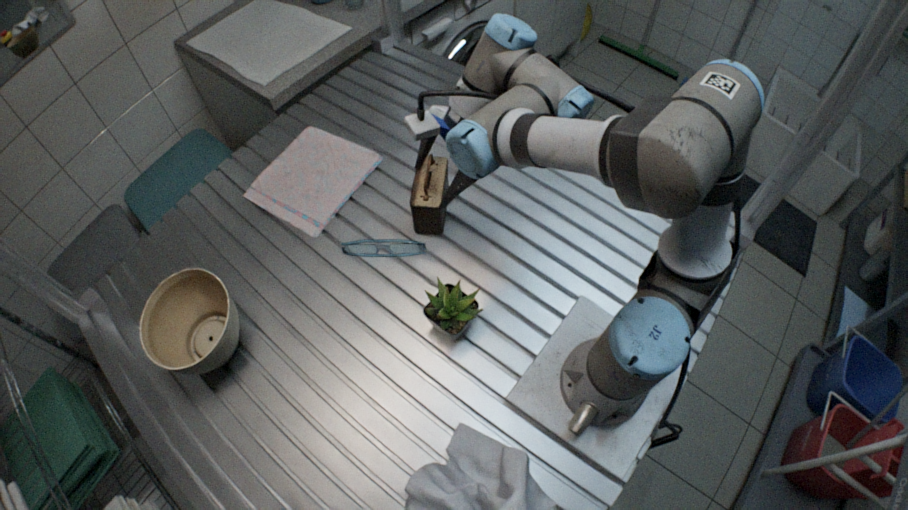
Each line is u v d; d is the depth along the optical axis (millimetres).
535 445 590
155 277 743
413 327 680
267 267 736
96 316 689
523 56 493
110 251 1110
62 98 945
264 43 1086
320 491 559
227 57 1064
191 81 1317
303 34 1094
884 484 815
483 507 528
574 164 375
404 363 653
